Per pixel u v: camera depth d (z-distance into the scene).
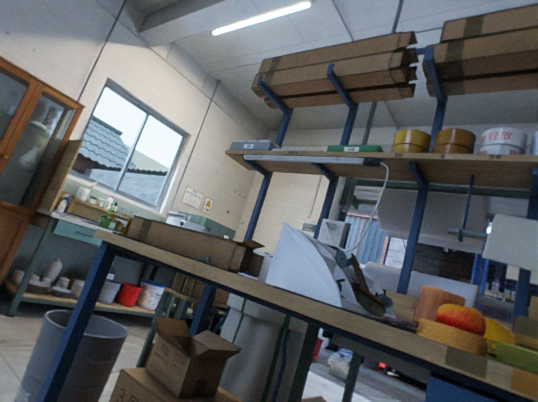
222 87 4.707
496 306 1.047
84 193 3.303
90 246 3.535
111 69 3.511
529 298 5.087
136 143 3.882
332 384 3.589
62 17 3.120
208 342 1.221
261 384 1.437
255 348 1.482
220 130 4.761
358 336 0.544
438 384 0.456
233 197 5.103
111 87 3.629
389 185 1.273
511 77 0.981
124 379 1.061
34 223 2.880
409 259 1.040
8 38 2.832
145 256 0.928
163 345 1.120
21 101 2.634
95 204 3.501
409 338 0.480
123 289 3.290
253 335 1.505
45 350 1.135
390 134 4.329
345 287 0.669
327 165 1.215
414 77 1.209
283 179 5.071
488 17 0.974
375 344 0.525
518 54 0.901
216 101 4.649
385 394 3.929
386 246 6.494
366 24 2.928
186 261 0.793
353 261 0.795
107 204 3.515
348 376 1.601
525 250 0.753
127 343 2.750
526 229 0.773
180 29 3.389
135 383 1.031
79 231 2.779
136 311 3.289
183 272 0.822
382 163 1.023
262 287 0.649
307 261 0.662
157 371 1.093
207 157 4.630
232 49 3.839
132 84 3.702
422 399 4.330
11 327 2.293
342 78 1.223
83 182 3.414
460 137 0.950
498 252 0.776
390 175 1.128
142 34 3.674
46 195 2.792
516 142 0.873
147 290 3.479
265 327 1.502
